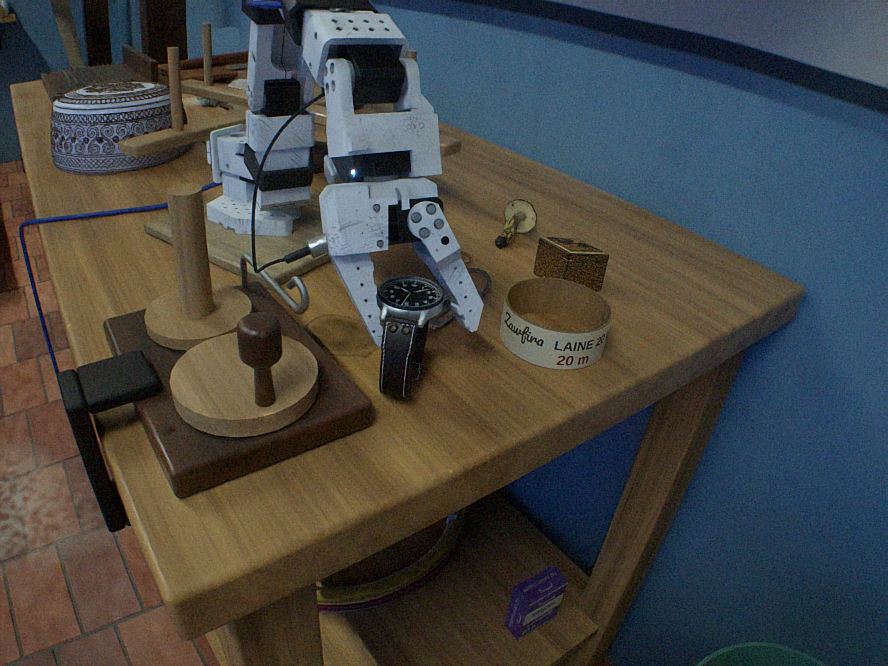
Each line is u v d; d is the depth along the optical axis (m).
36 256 2.088
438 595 0.926
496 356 0.441
